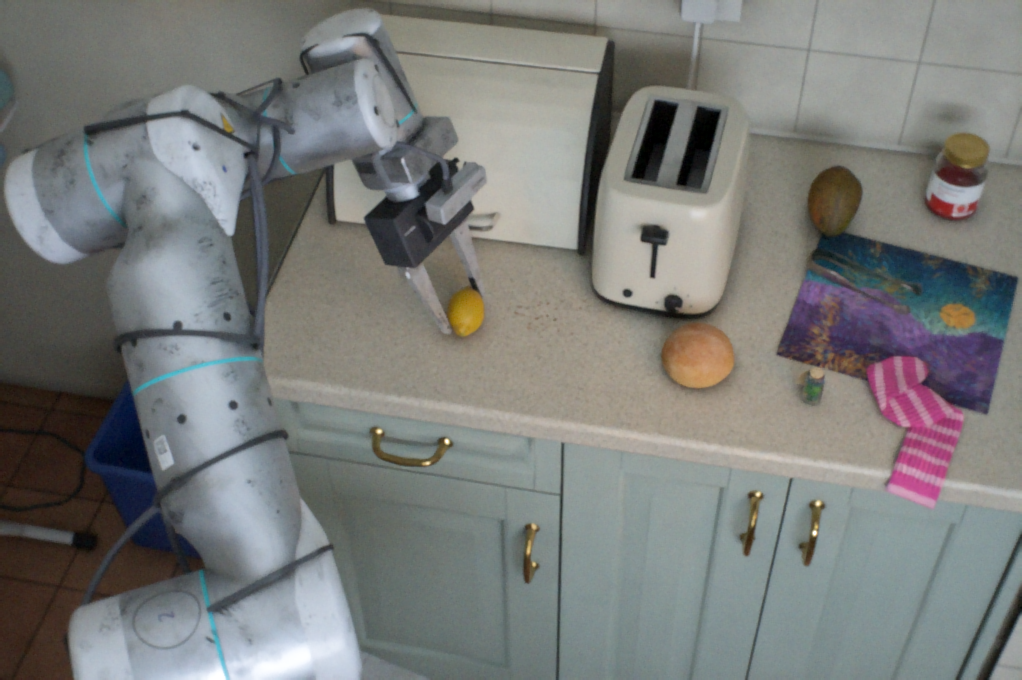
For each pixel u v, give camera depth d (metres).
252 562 1.015
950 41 1.859
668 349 1.682
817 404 1.670
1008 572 1.731
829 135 2.011
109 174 1.091
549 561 1.931
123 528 2.644
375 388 1.689
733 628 1.962
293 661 1.000
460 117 1.818
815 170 1.972
